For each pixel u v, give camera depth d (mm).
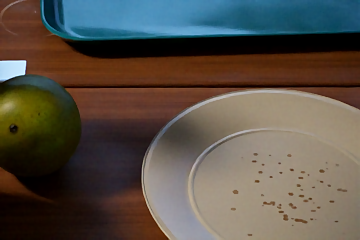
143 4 853
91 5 847
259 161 704
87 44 792
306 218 663
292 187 685
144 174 670
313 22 847
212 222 655
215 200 671
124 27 825
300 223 659
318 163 706
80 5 846
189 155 701
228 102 737
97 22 828
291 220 661
